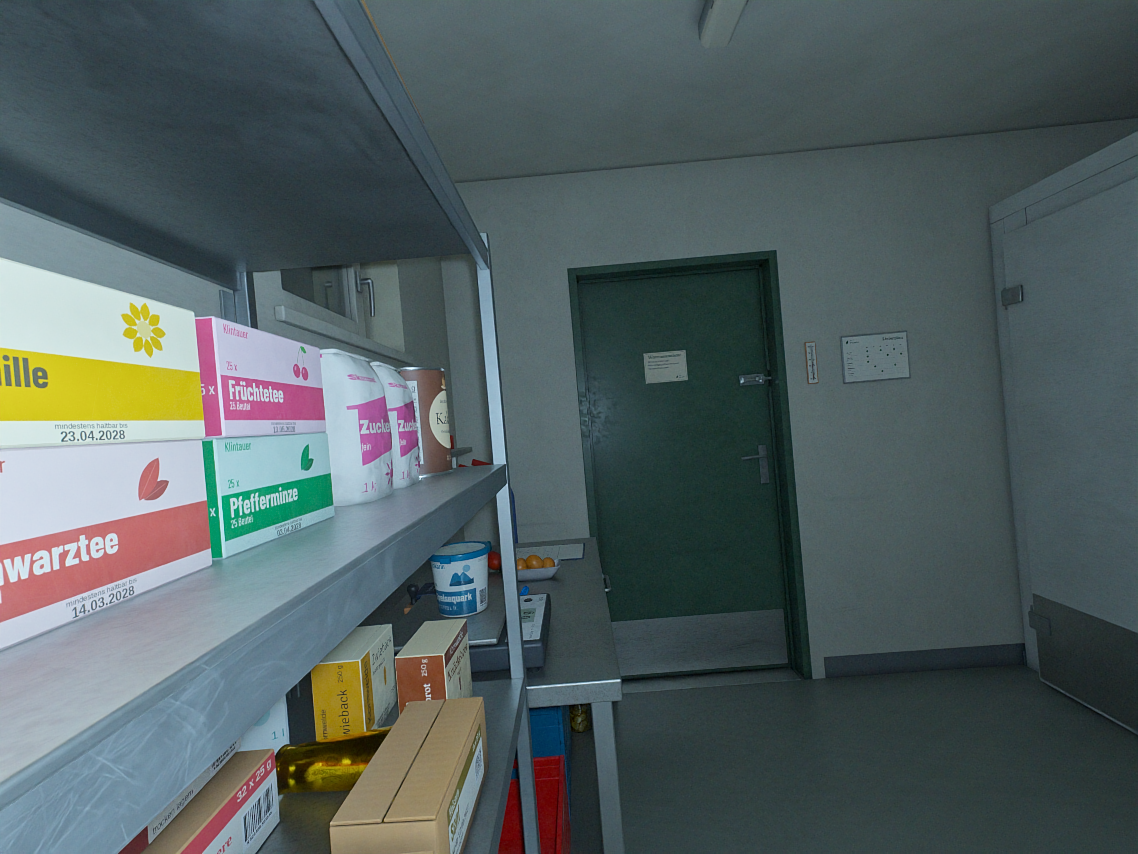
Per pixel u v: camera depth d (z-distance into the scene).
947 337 2.601
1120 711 2.073
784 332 2.608
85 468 0.236
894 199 2.601
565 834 1.310
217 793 0.565
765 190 2.606
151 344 0.277
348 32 0.367
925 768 1.943
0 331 0.206
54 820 0.126
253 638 0.202
